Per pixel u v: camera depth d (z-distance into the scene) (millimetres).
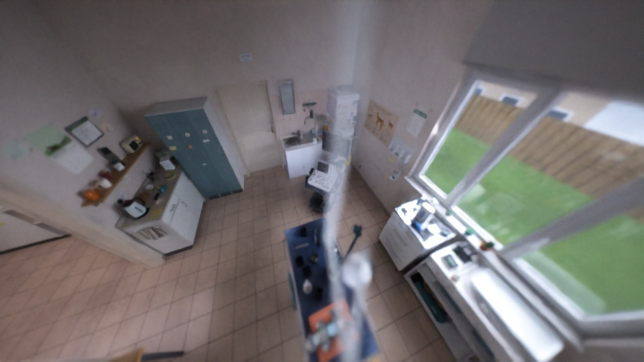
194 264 2488
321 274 1682
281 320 2002
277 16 2274
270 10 2212
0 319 2063
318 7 2361
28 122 1419
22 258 2605
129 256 2149
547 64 1000
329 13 2448
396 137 2407
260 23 2261
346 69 285
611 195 962
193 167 2782
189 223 2633
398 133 2355
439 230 1759
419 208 2055
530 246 1295
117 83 2161
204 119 2368
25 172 1340
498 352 1273
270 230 2869
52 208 1454
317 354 1279
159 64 2181
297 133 3444
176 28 2030
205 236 2812
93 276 2397
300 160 3552
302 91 3049
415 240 1814
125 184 2170
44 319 2055
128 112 2389
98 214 1788
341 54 279
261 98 2993
